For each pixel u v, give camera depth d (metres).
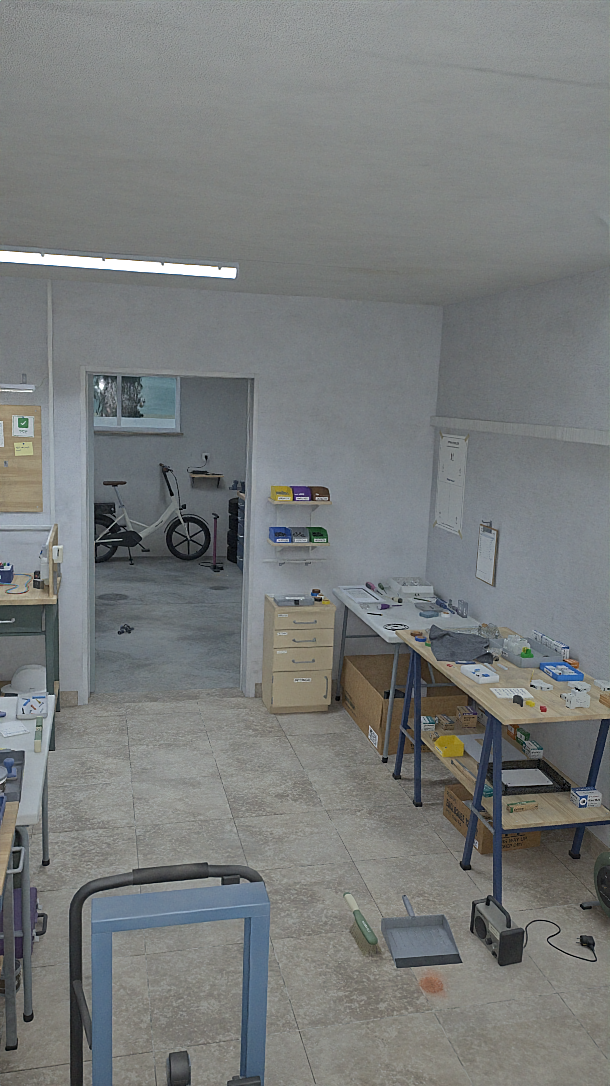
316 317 5.121
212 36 1.417
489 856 3.664
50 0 1.308
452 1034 2.625
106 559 9.480
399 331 5.258
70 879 3.371
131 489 9.779
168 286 4.849
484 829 3.656
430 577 5.516
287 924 3.139
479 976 2.895
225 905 1.443
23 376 4.790
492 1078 2.460
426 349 5.320
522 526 4.312
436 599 5.155
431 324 5.298
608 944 3.095
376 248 3.357
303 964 2.921
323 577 5.439
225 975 2.851
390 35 1.386
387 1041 2.586
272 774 4.373
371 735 4.811
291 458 5.245
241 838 3.732
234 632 6.938
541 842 3.799
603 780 3.626
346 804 4.082
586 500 3.743
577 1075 2.484
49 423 4.856
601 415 3.629
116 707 5.207
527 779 3.621
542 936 3.127
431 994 2.799
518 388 4.347
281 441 5.211
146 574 8.984
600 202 2.459
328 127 1.872
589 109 1.694
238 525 9.163
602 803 3.633
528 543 4.252
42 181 2.470
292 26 1.366
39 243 3.552
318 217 2.818
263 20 1.349
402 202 2.556
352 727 5.038
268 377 5.120
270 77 1.590
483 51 1.434
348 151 2.048
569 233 2.918
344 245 3.319
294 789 4.216
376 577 5.525
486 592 4.717
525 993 2.821
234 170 2.265
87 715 5.062
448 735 3.957
